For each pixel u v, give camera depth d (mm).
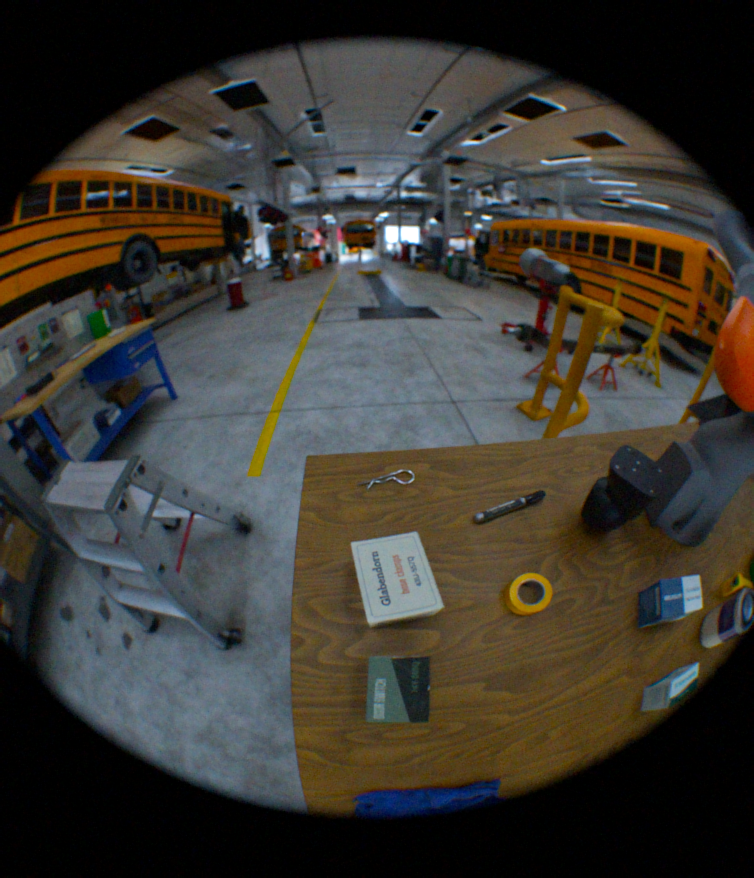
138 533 519
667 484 307
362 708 175
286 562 1103
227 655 699
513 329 2000
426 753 110
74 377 3510
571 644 207
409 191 14111
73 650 380
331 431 1858
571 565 308
